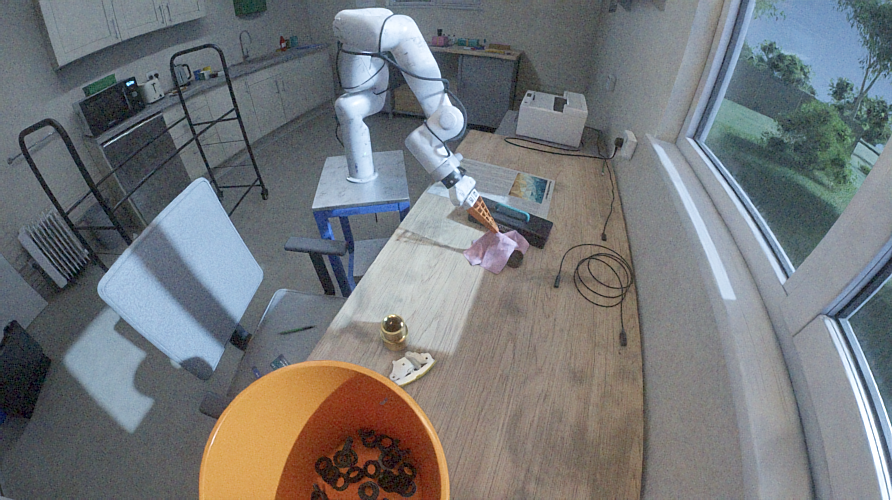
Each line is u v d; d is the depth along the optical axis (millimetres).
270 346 848
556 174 1186
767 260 367
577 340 633
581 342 629
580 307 702
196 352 613
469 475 425
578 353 608
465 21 2968
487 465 438
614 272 792
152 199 1765
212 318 693
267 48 2979
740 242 453
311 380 317
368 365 574
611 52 1751
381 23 553
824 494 119
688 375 424
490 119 3097
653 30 929
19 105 754
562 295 730
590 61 2825
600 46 2264
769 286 349
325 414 372
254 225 1965
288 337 879
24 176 918
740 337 313
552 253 842
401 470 405
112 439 741
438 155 683
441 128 654
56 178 1192
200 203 659
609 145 1487
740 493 202
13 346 570
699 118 717
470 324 662
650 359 582
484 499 393
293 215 2067
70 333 1049
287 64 2805
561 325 663
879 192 150
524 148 1351
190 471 780
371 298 702
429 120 658
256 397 277
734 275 404
